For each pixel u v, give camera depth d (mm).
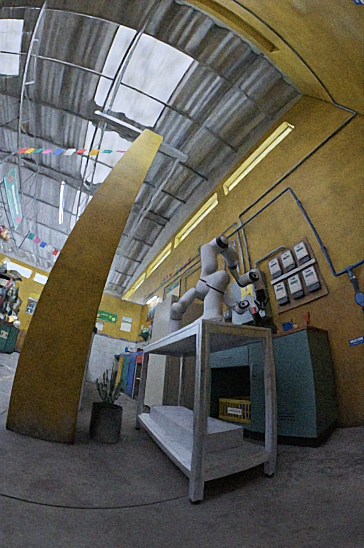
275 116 2669
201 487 342
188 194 5237
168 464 602
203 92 2606
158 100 2785
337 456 392
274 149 2475
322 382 811
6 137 3324
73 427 661
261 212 2372
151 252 7110
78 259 1173
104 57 2050
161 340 1126
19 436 455
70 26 1233
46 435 556
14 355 4118
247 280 1381
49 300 941
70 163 4492
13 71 1731
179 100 2811
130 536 130
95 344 4365
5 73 1654
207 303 1030
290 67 1490
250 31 1238
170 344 1003
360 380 758
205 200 4249
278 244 1943
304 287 1473
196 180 4763
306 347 897
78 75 2240
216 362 1515
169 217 6397
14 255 7333
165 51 1929
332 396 817
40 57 1599
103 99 2818
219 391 1480
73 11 932
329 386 843
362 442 399
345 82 864
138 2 1034
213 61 2029
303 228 1685
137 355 2977
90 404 1627
